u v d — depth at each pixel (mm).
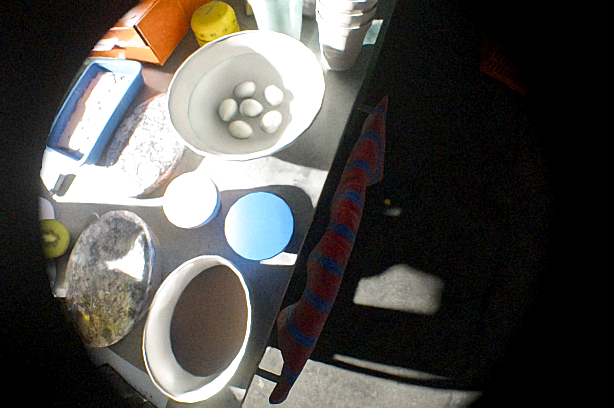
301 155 280
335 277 288
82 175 285
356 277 1007
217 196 231
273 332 966
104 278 210
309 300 281
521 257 996
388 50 1284
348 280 1005
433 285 988
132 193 262
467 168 1105
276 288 246
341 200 317
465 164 1110
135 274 210
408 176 1104
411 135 1153
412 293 984
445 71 1244
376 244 1037
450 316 954
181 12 295
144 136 279
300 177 273
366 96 1211
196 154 284
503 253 1005
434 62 1260
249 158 213
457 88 1215
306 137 285
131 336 237
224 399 221
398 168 1114
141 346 234
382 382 903
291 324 288
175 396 186
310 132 286
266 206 222
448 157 1121
